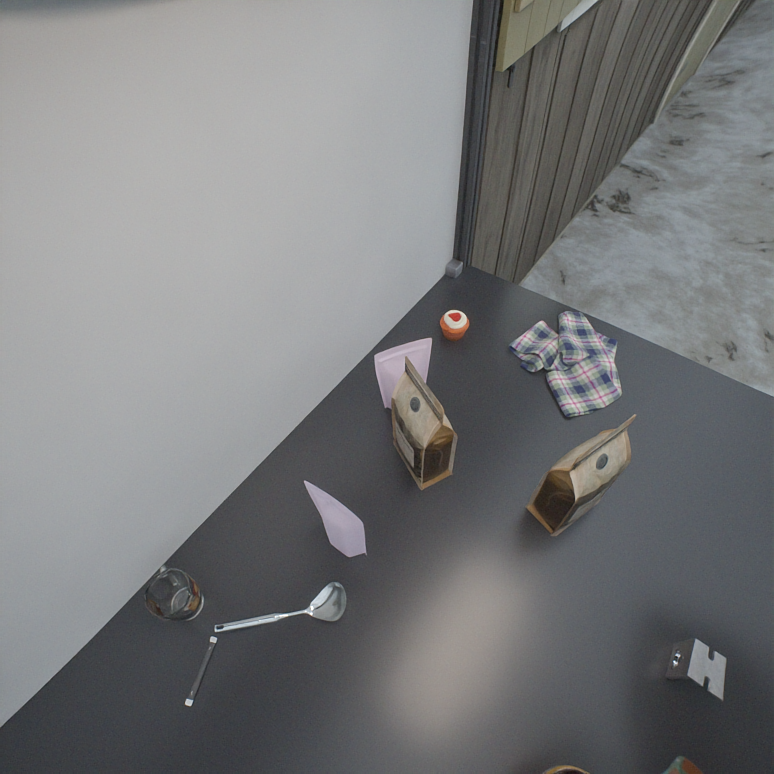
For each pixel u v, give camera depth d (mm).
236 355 823
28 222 466
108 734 769
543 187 2060
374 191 930
